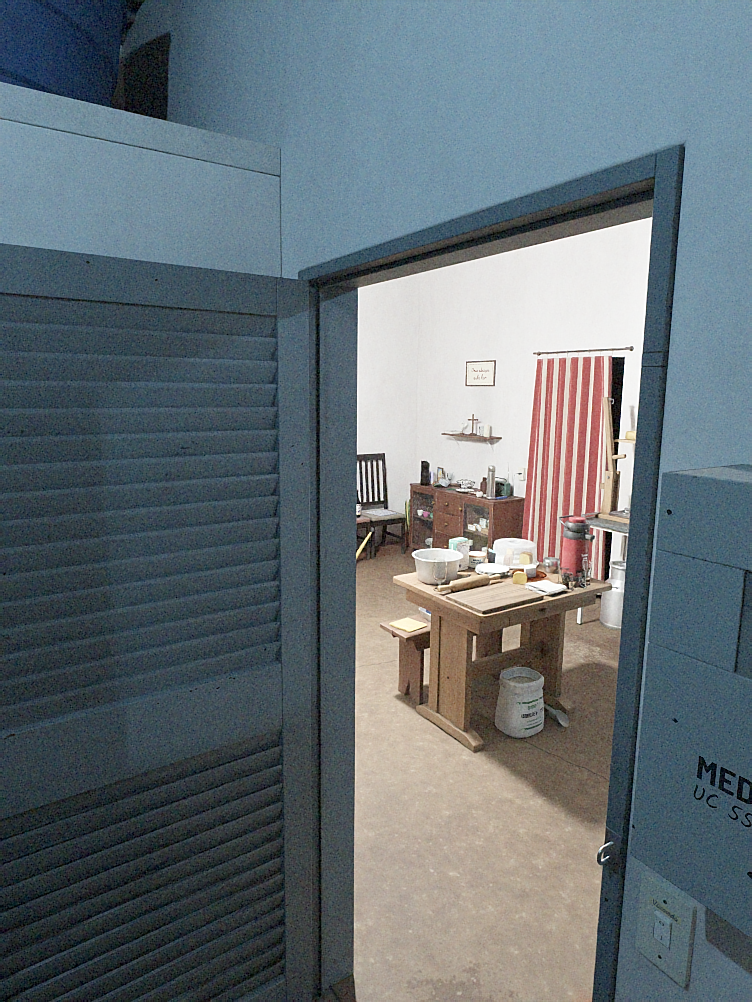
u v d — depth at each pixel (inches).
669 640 25.36
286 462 61.40
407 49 45.87
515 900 89.67
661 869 26.47
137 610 55.24
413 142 46.12
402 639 140.03
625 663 34.09
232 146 61.24
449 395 274.74
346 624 70.15
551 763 122.98
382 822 105.60
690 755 24.98
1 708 50.06
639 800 27.12
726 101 27.74
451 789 114.59
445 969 78.80
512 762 123.17
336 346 64.67
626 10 31.35
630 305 198.34
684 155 29.74
